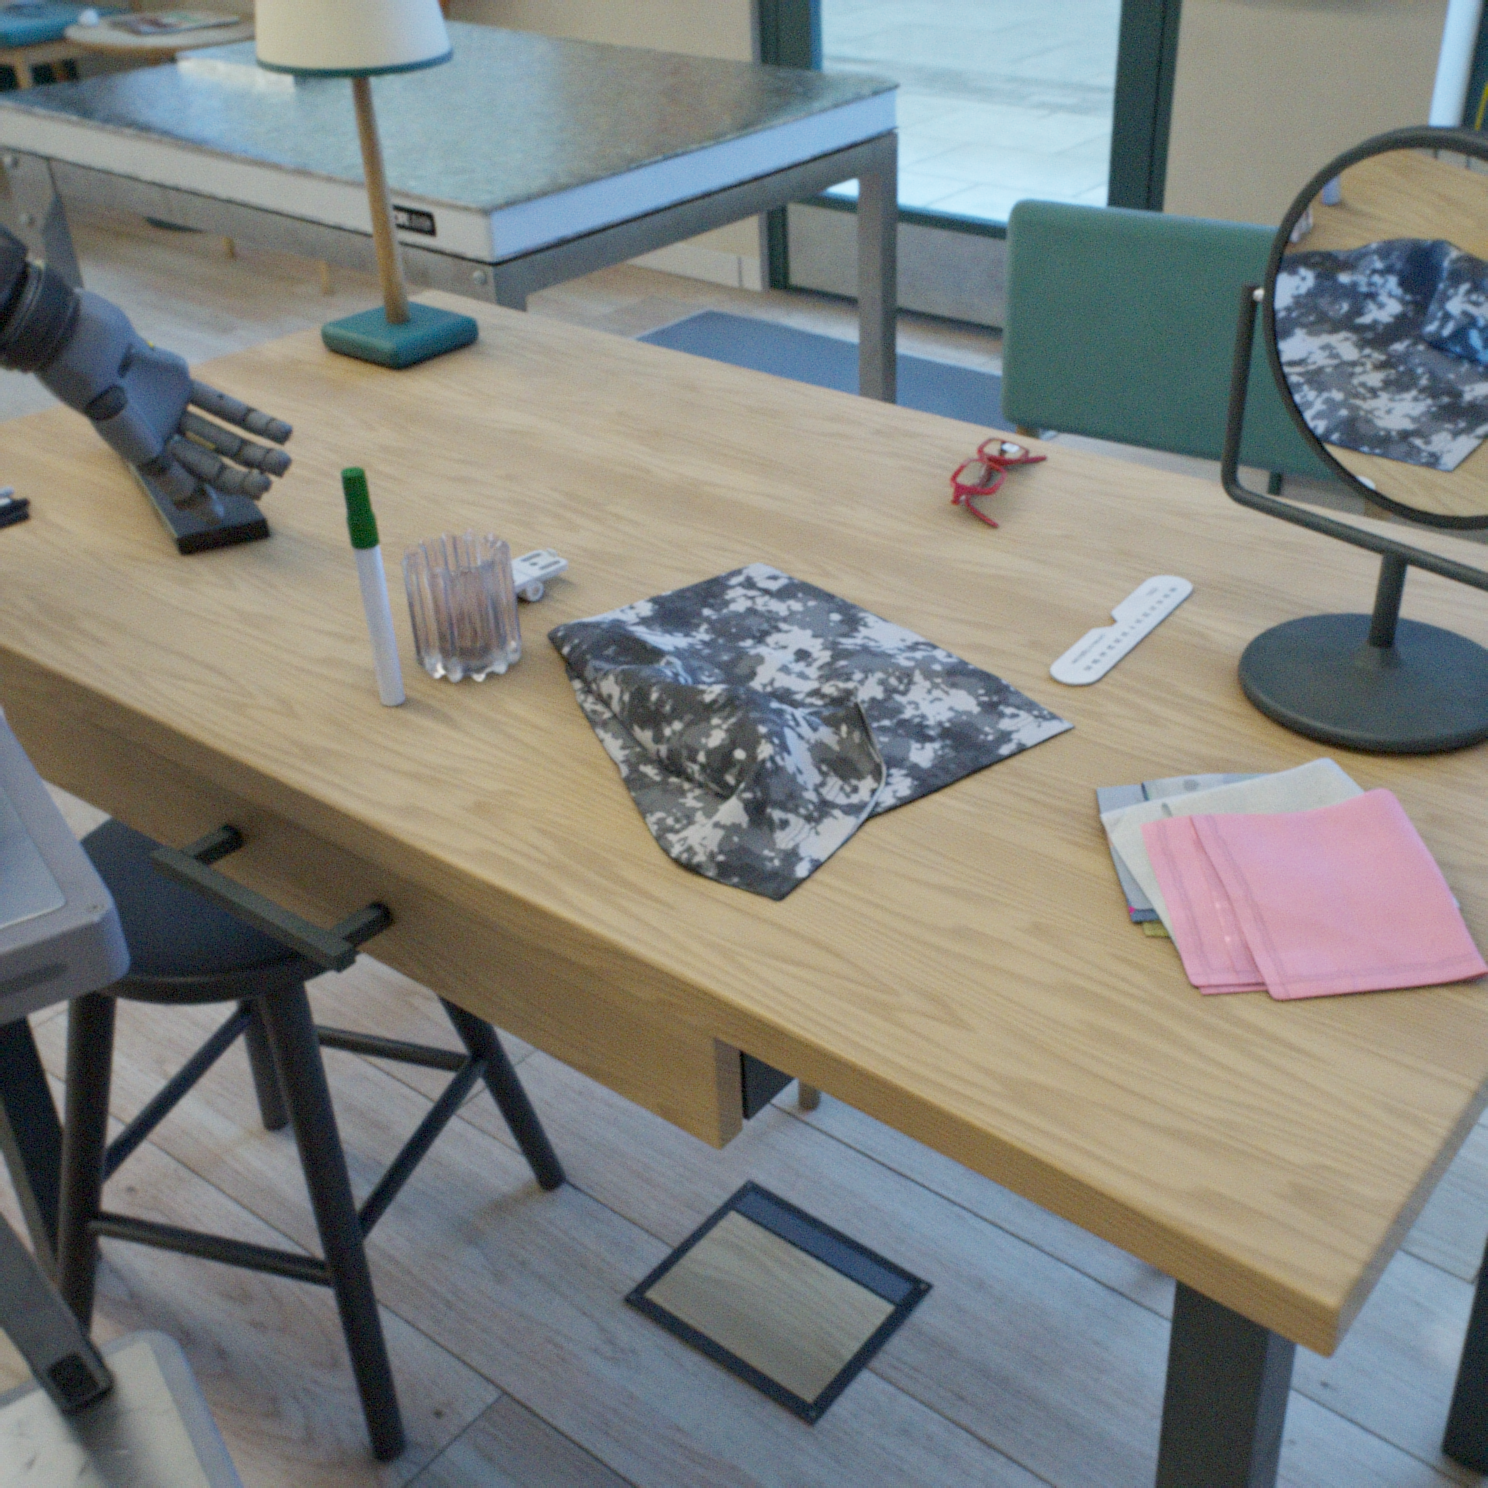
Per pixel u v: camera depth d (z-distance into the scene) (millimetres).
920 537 1178
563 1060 890
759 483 1265
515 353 1522
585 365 1493
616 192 1933
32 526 1218
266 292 4267
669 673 965
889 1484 1421
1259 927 785
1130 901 813
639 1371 1519
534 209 1843
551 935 833
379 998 1957
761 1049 766
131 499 1256
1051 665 1020
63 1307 1296
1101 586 1108
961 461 1292
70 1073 1406
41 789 713
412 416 1393
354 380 1467
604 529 1200
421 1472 1444
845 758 921
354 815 900
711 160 2043
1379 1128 691
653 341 3905
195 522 1185
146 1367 1351
